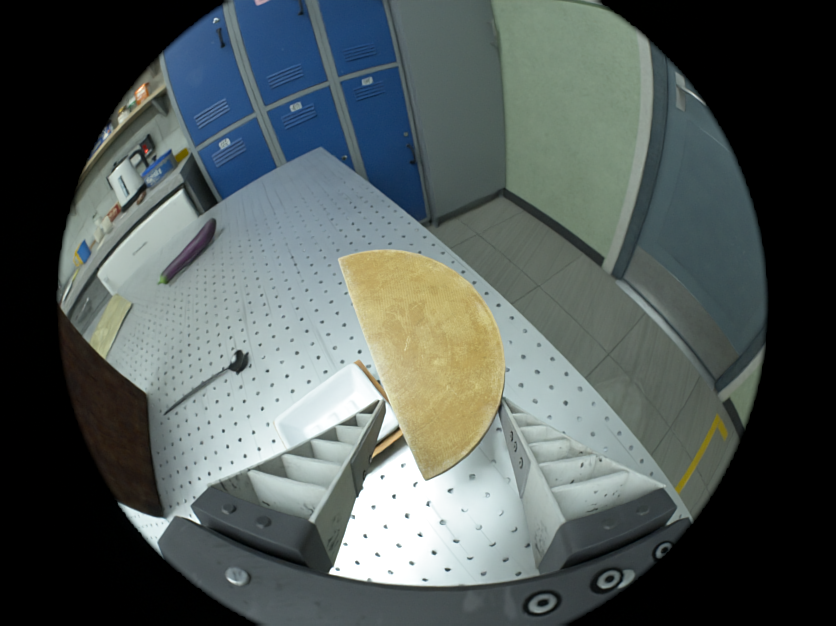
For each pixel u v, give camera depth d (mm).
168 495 259
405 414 140
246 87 733
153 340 465
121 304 575
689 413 763
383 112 1091
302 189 684
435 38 873
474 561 204
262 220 632
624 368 984
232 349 416
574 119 963
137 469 240
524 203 1612
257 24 548
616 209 1043
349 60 854
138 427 302
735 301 585
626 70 562
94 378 230
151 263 685
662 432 772
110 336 502
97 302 699
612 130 826
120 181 649
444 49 929
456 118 1215
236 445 314
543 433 117
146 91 563
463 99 1155
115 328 520
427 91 1057
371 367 360
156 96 633
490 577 188
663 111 551
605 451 248
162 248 722
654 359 964
